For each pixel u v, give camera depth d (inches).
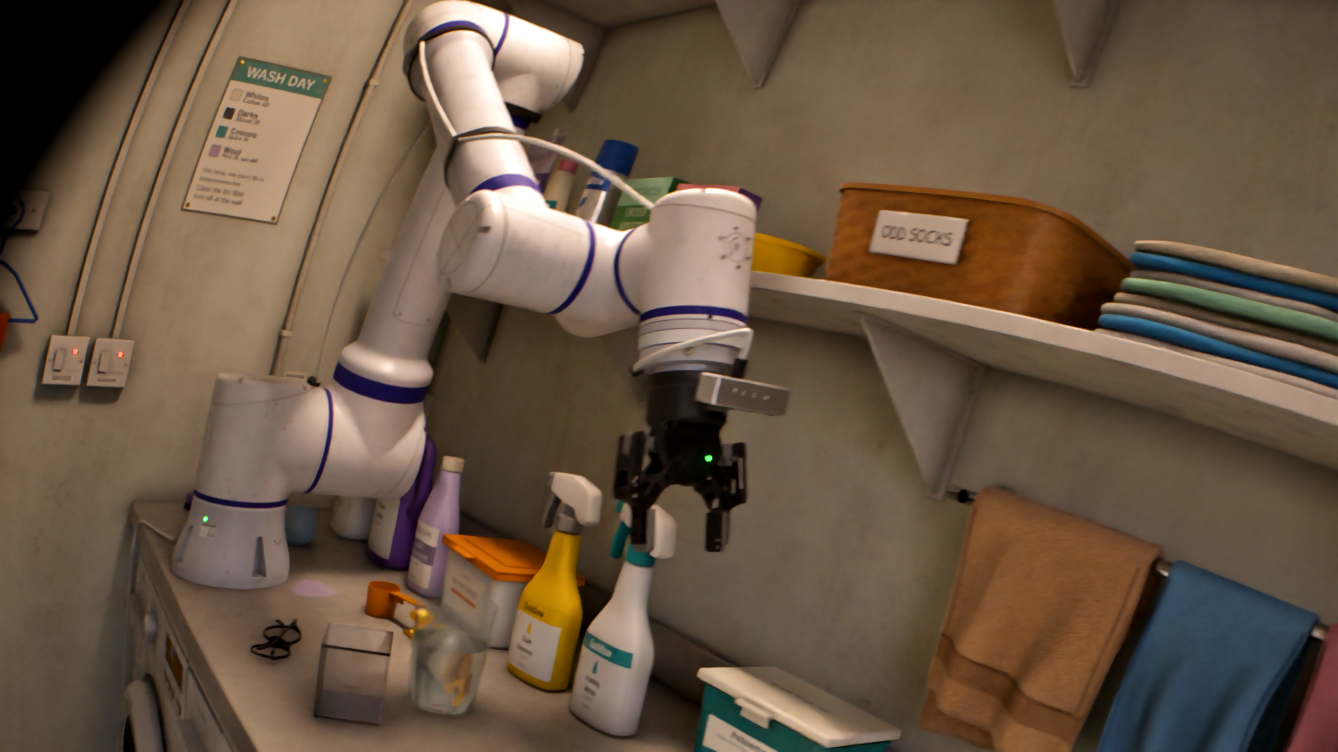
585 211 46.40
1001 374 40.43
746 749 38.23
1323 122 31.70
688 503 51.07
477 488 63.62
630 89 54.12
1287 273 25.72
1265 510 34.88
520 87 39.60
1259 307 26.03
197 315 48.65
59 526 45.48
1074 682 35.37
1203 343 27.16
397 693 38.21
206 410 52.76
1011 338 29.90
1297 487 34.14
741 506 48.91
